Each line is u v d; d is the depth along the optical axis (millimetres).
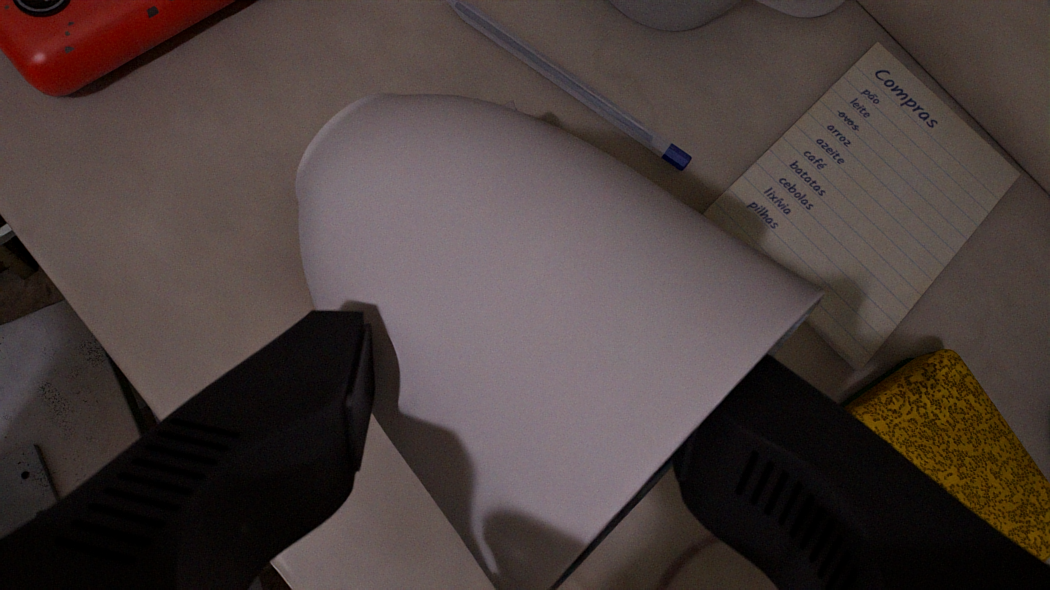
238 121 340
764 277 122
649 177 367
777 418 105
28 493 639
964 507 93
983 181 393
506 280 119
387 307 128
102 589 78
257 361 112
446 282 123
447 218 126
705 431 110
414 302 125
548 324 115
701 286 117
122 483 91
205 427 99
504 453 116
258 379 108
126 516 86
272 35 355
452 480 125
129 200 322
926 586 83
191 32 349
